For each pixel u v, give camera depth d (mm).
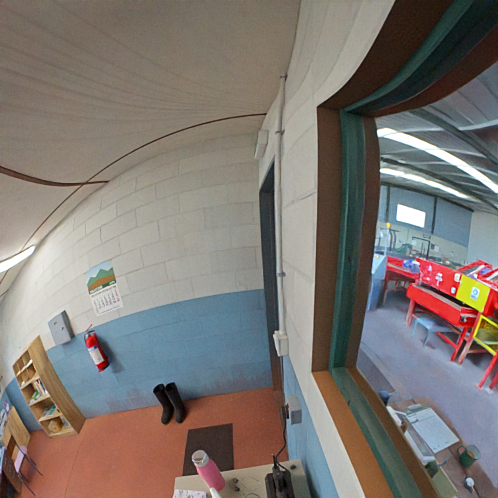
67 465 1660
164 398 2132
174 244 1335
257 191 1194
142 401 2326
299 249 477
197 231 1322
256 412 2352
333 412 495
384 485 363
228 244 1471
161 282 1524
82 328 1481
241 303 1872
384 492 353
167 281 1536
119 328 1662
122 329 1681
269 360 2390
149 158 535
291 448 1505
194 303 1752
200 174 946
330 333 533
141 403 2341
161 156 600
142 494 1594
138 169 600
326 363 597
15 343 900
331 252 390
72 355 1607
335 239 371
